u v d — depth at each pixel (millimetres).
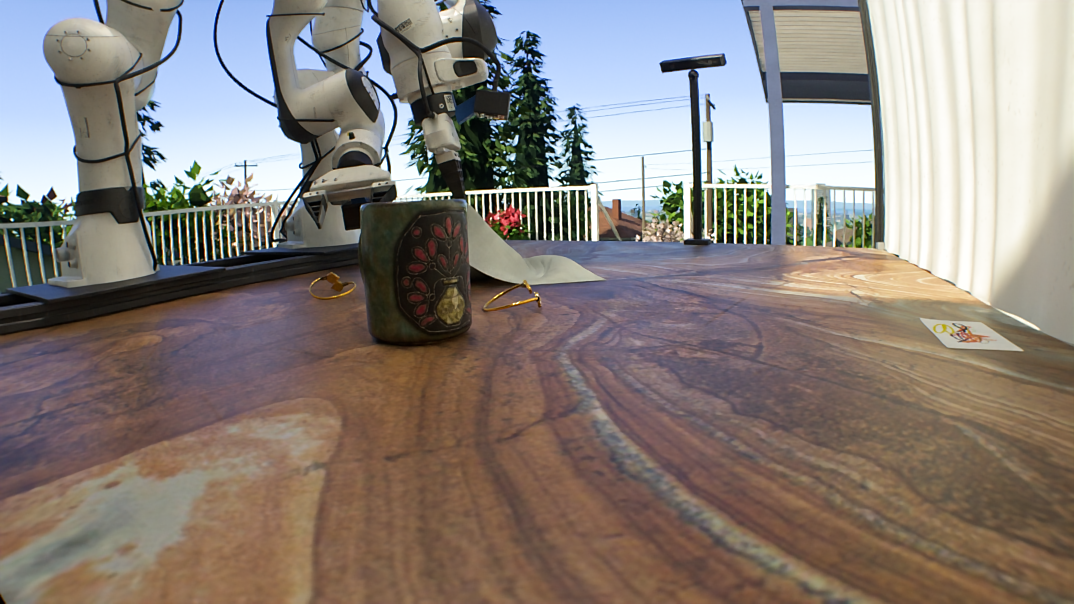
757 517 161
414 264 384
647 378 314
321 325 474
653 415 258
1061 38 309
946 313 433
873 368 300
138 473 174
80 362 324
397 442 232
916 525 136
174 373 315
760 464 199
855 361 318
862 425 222
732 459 206
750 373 313
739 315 474
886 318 431
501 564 146
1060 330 314
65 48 465
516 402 282
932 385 257
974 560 113
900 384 267
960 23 491
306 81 942
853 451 198
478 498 185
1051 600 96
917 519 140
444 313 399
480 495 187
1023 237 387
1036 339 318
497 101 672
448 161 677
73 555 120
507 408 274
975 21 445
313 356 371
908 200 866
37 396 247
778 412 250
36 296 471
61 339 396
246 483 182
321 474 197
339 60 1010
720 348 371
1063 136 309
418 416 263
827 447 205
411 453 221
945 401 232
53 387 265
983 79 447
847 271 744
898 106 867
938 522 135
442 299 397
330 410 268
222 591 116
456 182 700
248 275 775
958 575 109
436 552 151
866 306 487
